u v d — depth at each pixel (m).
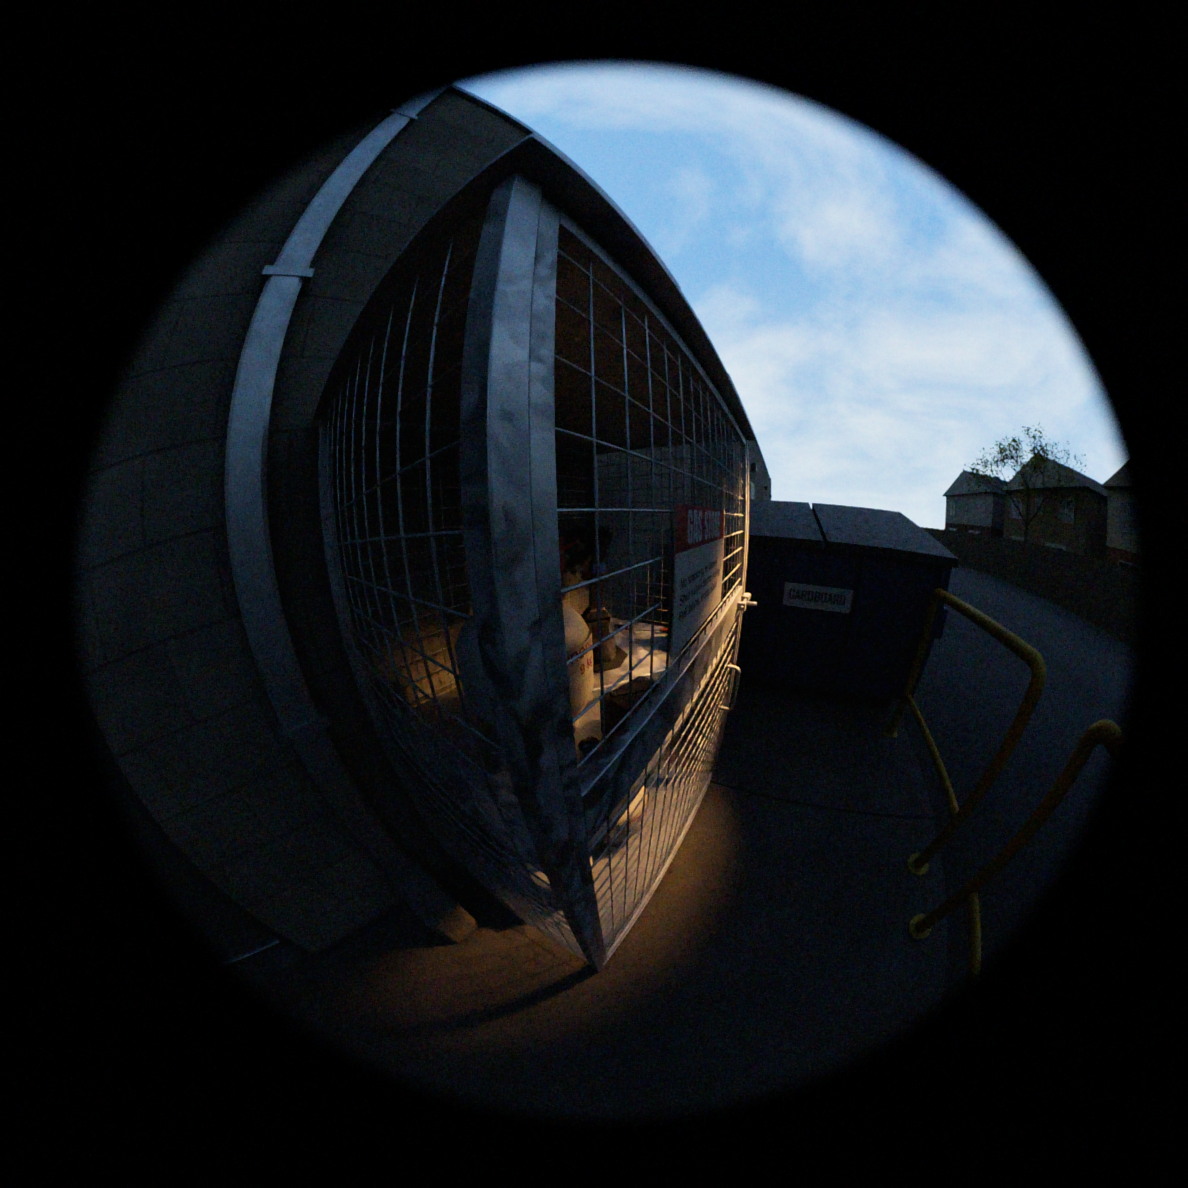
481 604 0.169
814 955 0.388
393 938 0.459
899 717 1.311
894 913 0.382
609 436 1.048
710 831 1.064
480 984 0.389
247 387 0.234
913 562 1.267
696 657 0.575
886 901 0.453
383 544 0.278
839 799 1.052
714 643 0.723
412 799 0.718
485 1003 0.319
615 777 0.328
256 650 0.359
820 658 1.776
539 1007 0.340
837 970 0.286
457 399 0.568
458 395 0.548
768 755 1.478
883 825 0.805
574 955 0.554
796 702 1.928
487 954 0.514
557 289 0.255
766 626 1.937
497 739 0.648
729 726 1.783
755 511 2.324
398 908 0.594
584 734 0.678
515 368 0.139
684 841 1.032
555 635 0.209
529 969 0.483
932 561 1.163
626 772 0.354
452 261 0.169
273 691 0.388
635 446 1.222
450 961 0.448
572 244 0.156
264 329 0.202
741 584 1.101
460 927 0.553
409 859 0.647
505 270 0.110
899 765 1.104
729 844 0.979
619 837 0.961
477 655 0.528
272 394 0.305
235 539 0.304
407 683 0.742
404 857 0.627
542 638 0.198
